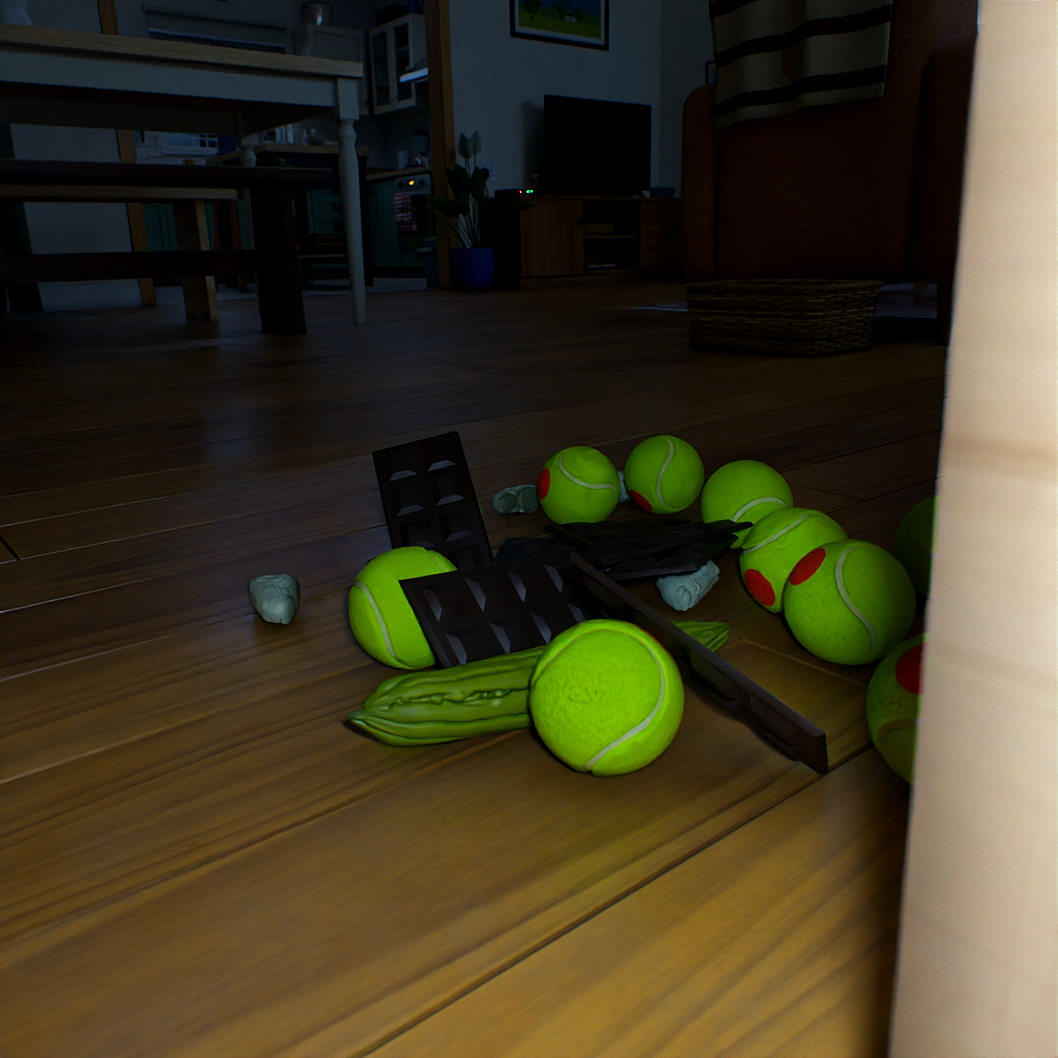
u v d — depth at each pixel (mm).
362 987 285
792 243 2121
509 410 1302
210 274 2563
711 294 1936
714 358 1835
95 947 305
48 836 364
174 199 3158
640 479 750
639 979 285
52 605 609
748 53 2075
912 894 153
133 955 301
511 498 774
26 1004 282
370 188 8400
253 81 2562
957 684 139
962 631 136
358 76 2706
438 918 314
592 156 5749
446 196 5436
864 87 1903
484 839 355
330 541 729
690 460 747
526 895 324
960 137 1782
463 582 481
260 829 365
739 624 549
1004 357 123
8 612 599
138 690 485
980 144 120
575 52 5791
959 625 136
